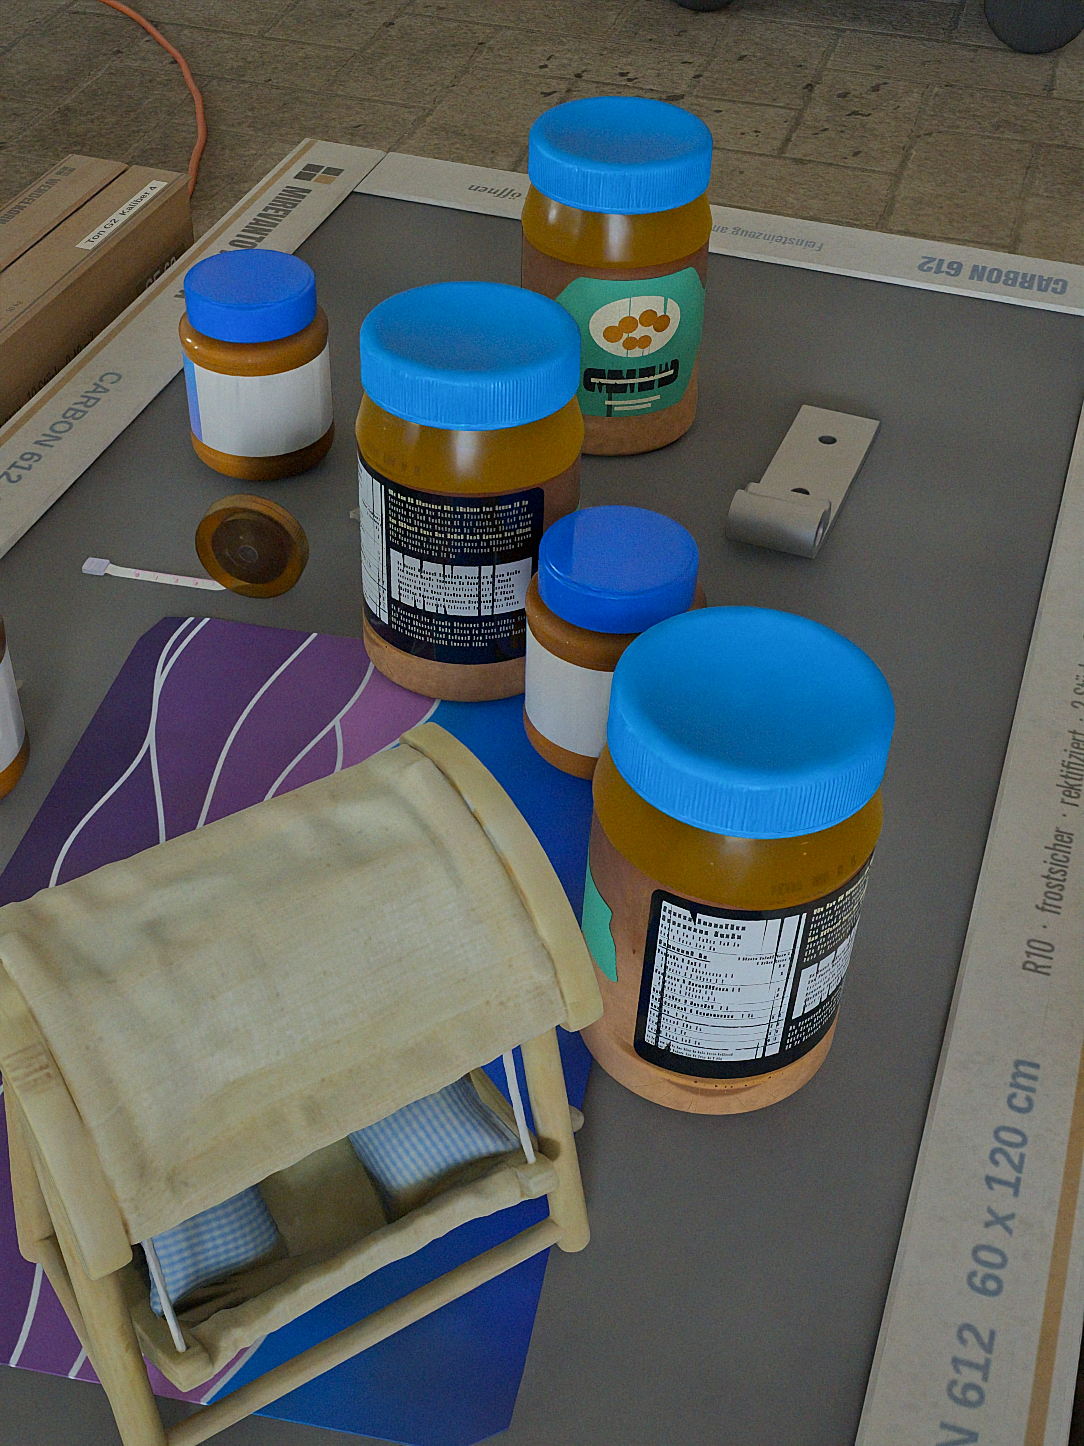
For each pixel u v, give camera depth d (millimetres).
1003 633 884
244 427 941
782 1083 661
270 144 1865
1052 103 1983
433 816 548
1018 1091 673
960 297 1137
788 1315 608
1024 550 936
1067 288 1138
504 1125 602
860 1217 636
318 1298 558
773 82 2011
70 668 851
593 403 970
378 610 822
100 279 1119
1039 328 1109
